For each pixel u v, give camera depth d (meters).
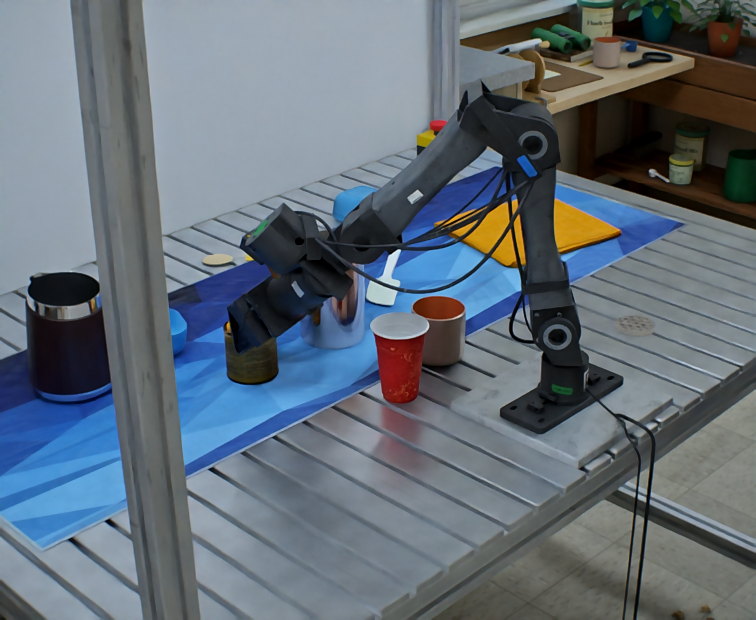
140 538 1.131
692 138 4.300
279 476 1.627
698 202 4.559
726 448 3.272
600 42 3.764
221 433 1.721
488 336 1.964
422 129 2.761
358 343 1.949
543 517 1.576
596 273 2.165
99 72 0.933
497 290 2.109
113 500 1.580
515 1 4.044
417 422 1.740
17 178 2.083
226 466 1.649
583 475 1.617
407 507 1.564
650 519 2.686
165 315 1.042
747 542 2.548
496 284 2.130
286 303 1.714
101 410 1.779
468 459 1.655
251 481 1.617
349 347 1.938
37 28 2.022
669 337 1.951
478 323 2.002
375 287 2.106
